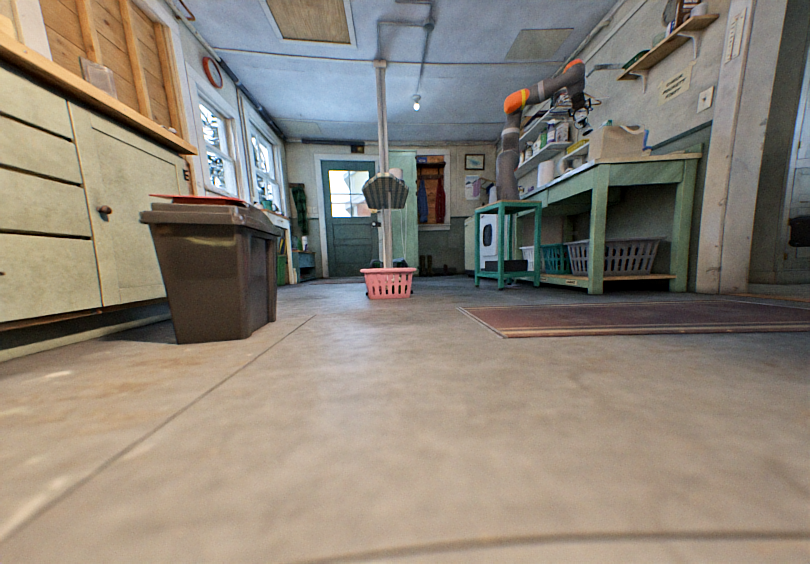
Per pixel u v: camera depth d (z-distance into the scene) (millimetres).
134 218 1246
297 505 327
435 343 886
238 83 3277
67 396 648
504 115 4210
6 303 866
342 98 3675
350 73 3230
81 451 455
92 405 598
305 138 4759
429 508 315
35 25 1558
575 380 617
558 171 3124
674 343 875
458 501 322
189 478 380
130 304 1226
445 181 5001
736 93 1767
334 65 3113
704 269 1903
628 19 2493
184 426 496
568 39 2921
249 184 3472
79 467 421
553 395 551
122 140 1221
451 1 2450
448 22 2635
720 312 1294
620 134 1909
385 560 268
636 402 532
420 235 5061
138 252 1253
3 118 889
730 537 300
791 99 2253
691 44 2026
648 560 272
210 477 378
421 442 417
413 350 823
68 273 1005
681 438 437
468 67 3189
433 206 5039
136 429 500
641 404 526
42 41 1577
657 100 2224
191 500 347
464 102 3826
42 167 961
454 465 373
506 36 2821
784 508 332
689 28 1947
